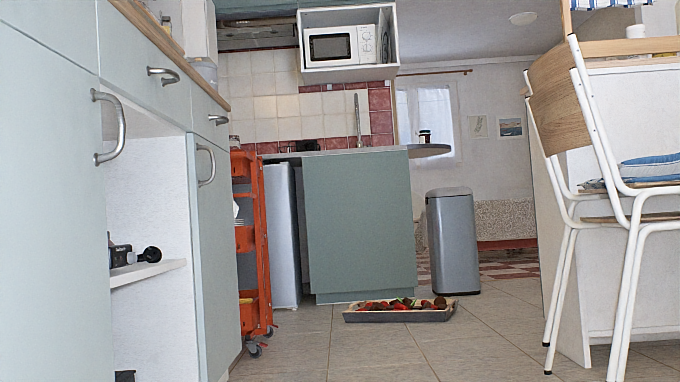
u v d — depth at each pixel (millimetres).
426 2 5939
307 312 3275
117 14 1019
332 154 3526
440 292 3507
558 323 1763
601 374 1726
